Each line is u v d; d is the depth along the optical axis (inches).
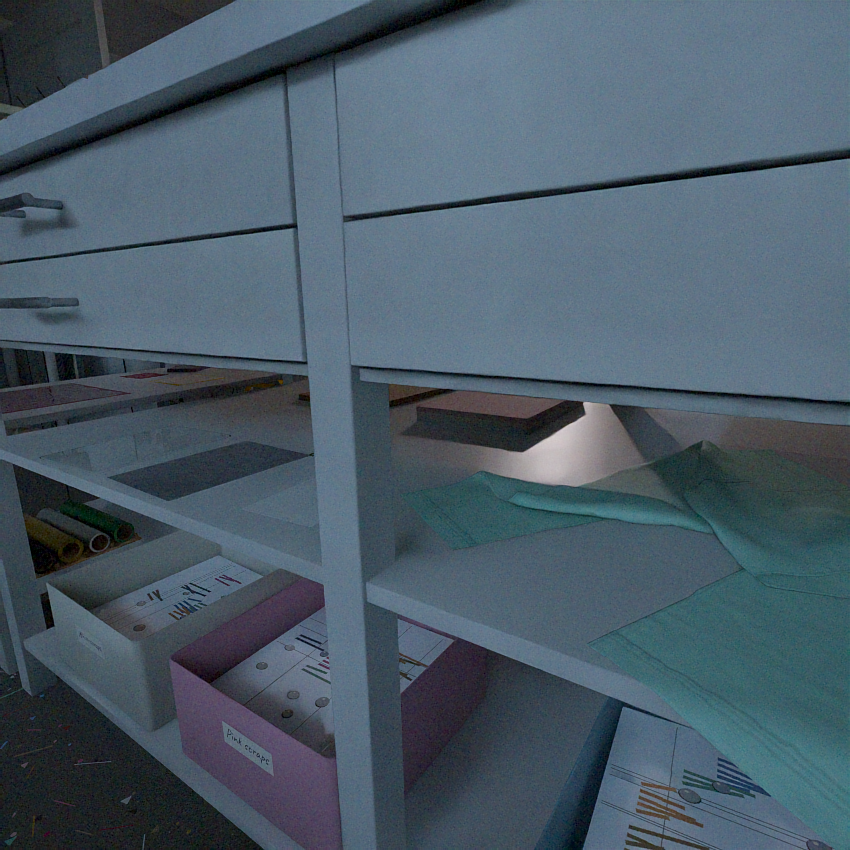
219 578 42.12
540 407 37.33
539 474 27.15
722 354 10.13
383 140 13.38
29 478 91.37
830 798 10.38
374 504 17.30
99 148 20.58
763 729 11.24
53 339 26.16
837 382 9.23
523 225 11.80
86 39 91.96
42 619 40.76
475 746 29.56
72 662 36.05
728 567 17.77
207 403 47.44
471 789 27.01
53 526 56.68
